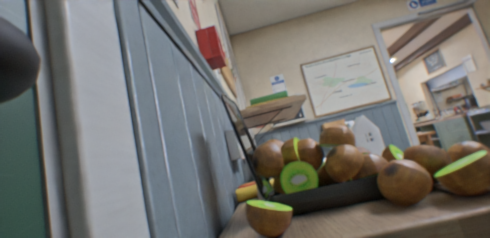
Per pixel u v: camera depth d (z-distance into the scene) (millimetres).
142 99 240
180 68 405
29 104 127
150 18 320
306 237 264
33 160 122
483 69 4753
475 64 4893
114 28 205
